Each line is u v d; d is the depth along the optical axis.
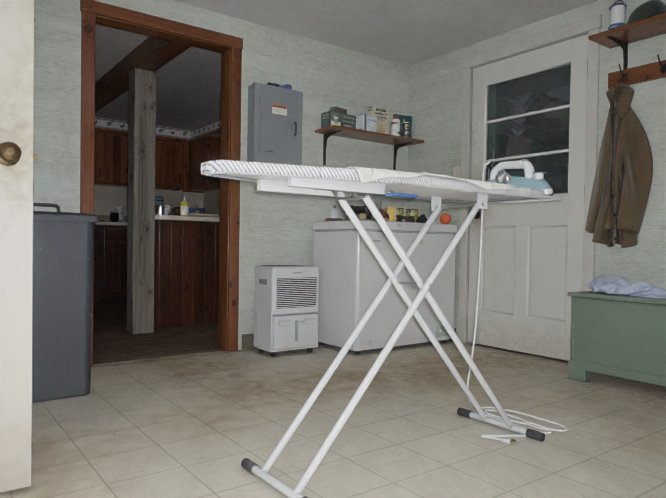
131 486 1.599
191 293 4.777
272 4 3.397
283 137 3.722
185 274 4.742
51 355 2.444
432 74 4.318
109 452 1.854
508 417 2.098
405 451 1.904
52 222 2.428
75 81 3.056
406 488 1.614
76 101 3.062
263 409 2.362
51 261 2.431
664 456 1.895
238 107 3.617
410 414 2.324
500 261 3.840
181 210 4.735
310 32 3.836
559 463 1.819
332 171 1.504
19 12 1.519
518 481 1.674
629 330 2.764
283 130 3.721
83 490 1.568
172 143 7.109
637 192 3.025
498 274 3.853
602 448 1.962
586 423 2.240
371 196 4.313
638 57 3.091
